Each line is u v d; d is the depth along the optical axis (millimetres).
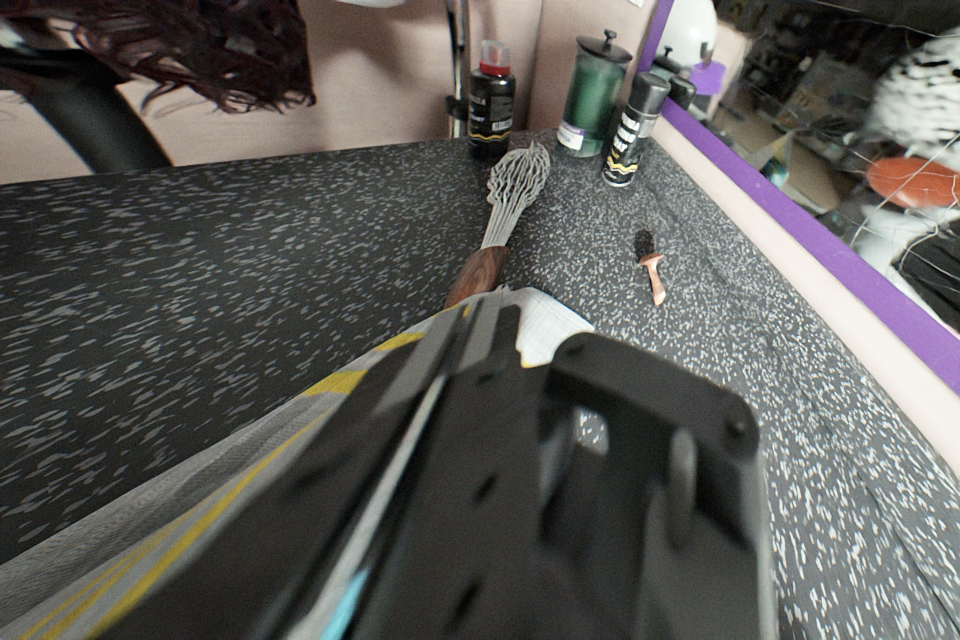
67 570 163
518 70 898
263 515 51
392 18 660
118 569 100
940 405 247
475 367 67
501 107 344
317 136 718
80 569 164
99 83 401
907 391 259
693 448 52
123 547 166
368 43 664
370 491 62
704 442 53
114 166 443
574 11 675
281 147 702
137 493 171
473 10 731
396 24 668
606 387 61
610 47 381
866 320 270
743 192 353
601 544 55
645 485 55
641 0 471
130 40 340
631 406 58
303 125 695
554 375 65
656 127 476
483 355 71
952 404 242
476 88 320
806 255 301
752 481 51
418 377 67
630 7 505
